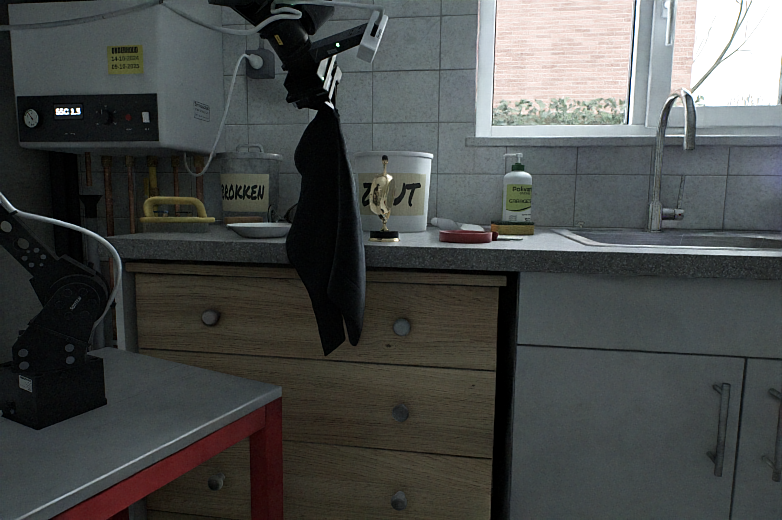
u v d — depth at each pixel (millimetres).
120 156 1649
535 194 1498
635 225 1464
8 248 619
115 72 1297
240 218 1268
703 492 934
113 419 649
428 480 1039
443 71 1498
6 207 608
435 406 1019
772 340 885
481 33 1587
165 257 1005
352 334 895
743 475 920
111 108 1308
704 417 918
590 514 972
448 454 1032
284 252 965
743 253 872
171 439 598
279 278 1040
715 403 913
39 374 626
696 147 1415
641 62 1525
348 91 1549
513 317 1026
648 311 912
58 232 1641
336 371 1043
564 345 943
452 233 994
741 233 1369
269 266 1033
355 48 1530
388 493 1057
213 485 1082
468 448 1018
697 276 855
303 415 1066
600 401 944
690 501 940
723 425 873
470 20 1470
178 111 1356
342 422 1054
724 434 875
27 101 1343
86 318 646
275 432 762
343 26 1528
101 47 1296
